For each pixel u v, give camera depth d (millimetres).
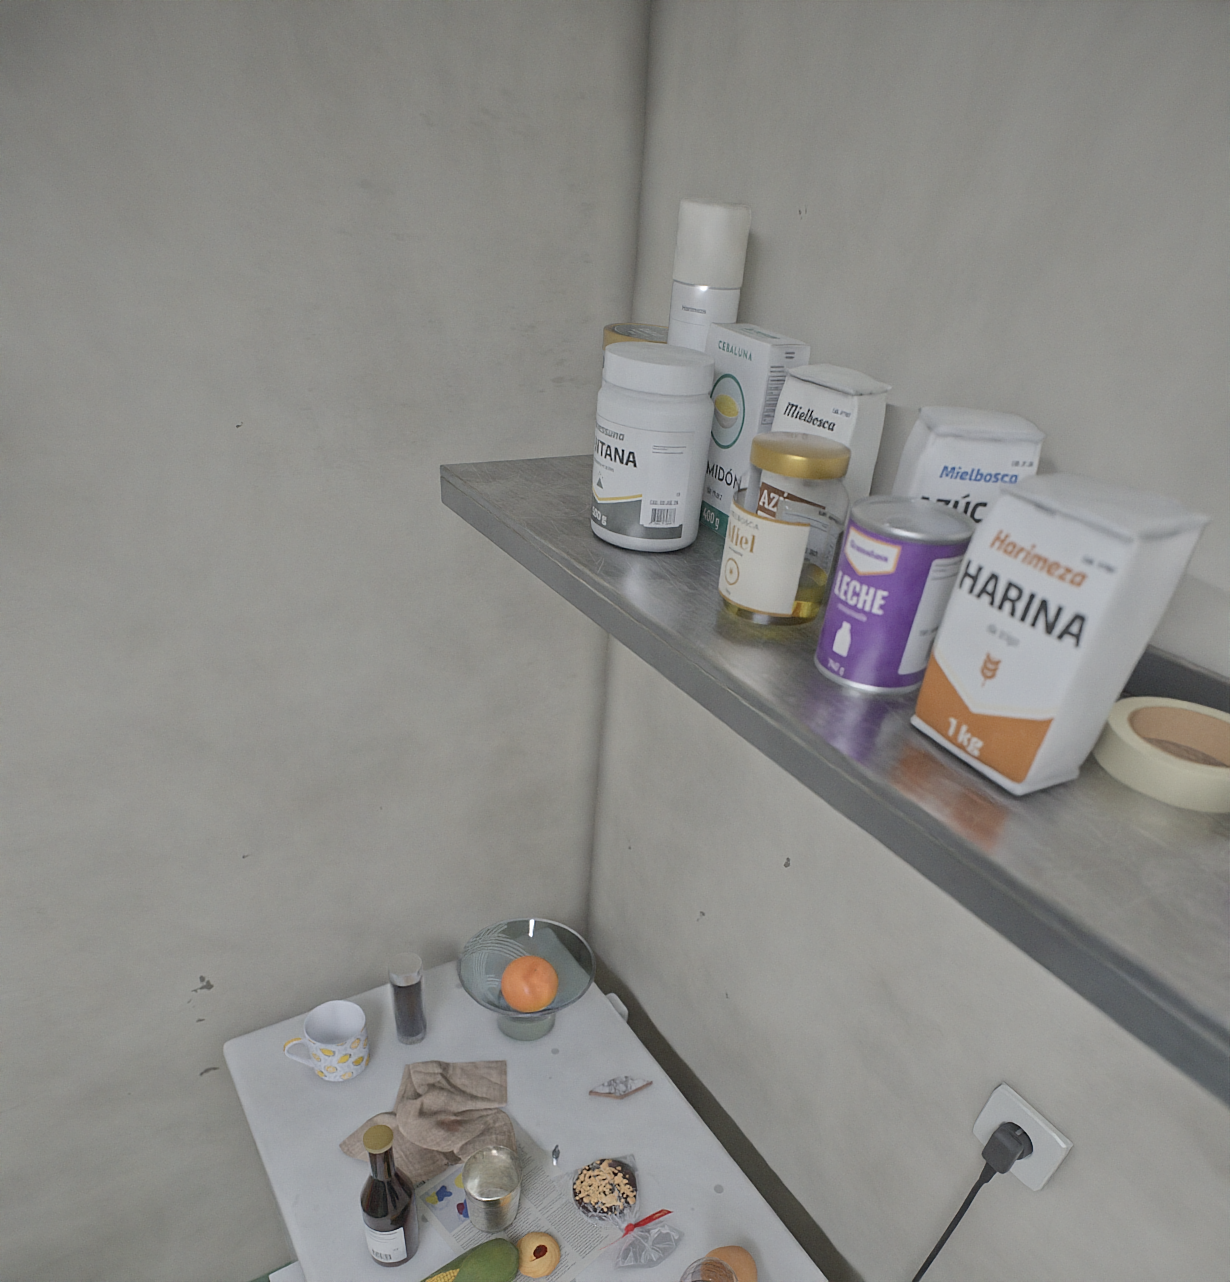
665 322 1005
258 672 1053
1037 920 479
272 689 1074
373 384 942
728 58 851
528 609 1203
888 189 744
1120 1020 455
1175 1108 758
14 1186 1312
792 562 662
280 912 1274
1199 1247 783
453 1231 1096
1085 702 506
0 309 787
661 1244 1109
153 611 954
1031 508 494
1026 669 510
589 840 1544
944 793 541
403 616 1110
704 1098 1483
